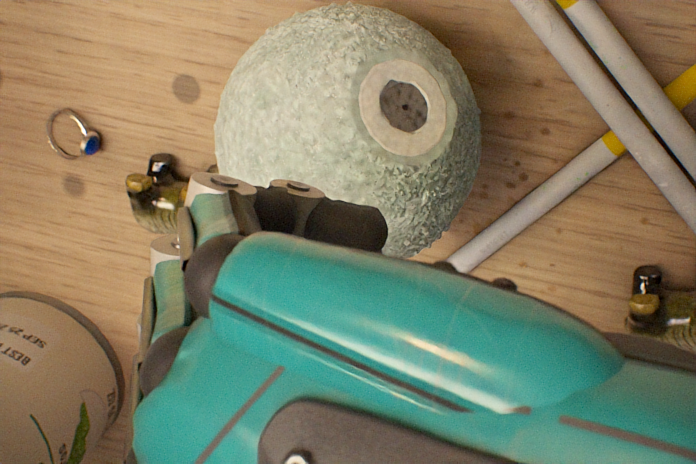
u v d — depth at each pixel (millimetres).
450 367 84
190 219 117
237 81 260
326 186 244
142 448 103
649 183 303
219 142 266
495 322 85
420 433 83
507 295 88
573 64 276
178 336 105
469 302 87
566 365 82
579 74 277
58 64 341
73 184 360
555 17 272
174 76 331
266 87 249
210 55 324
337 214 131
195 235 112
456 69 263
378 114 244
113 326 383
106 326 384
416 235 261
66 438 353
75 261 375
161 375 102
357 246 132
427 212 255
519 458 79
